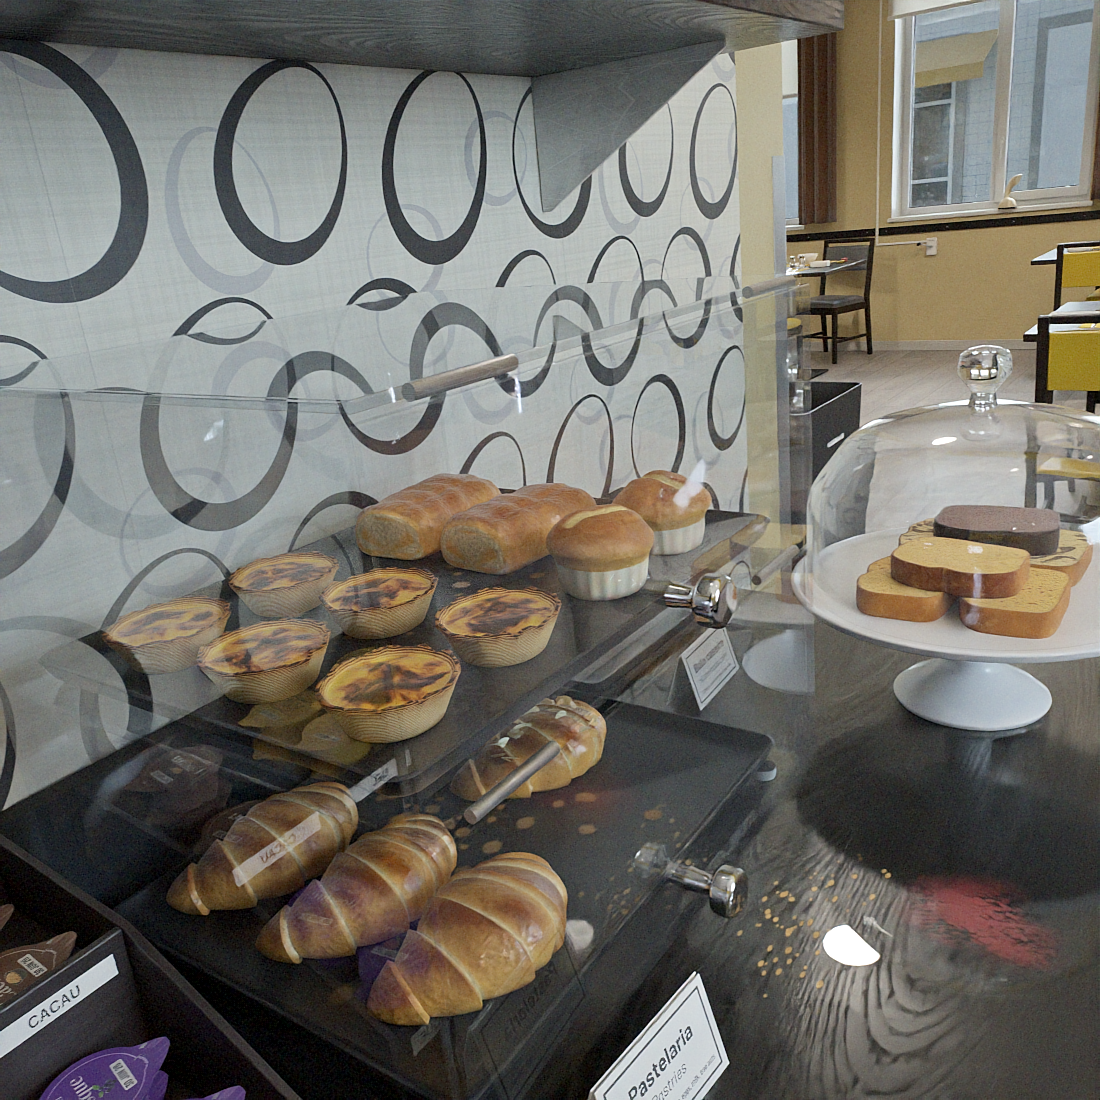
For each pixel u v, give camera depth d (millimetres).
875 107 7288
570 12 645
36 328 595
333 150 761
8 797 613
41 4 494
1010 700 778
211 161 677
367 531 707
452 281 886
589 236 1052
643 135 1115
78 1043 485
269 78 708
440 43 709
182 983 482
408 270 840
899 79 7243
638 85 882
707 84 1220
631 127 898
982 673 792
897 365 7132
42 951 506
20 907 572
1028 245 7008
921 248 7413
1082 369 2983
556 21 671
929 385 6367
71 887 525
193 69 659
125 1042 506
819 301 7384
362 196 790
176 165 657
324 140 753
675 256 1205
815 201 7637
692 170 1215
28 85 577
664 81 867
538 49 780
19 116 575
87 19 534
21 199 580
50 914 548
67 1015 479
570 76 917
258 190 710
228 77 681
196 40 615
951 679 799
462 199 885
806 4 788
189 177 665
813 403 1985
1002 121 7038
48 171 591
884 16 7071
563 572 597
